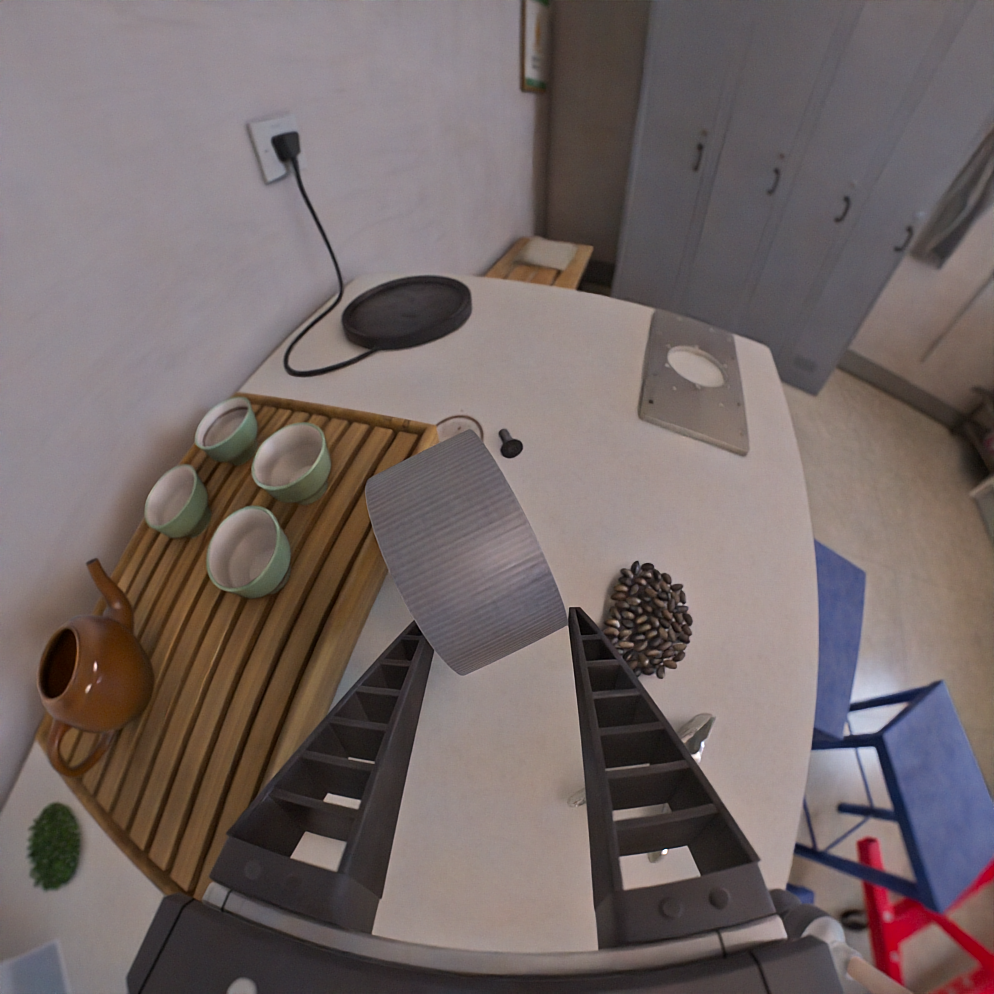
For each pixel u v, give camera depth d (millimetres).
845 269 947
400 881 173
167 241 247
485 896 168
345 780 91
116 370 253
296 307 492
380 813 81
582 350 431
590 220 1622
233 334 398
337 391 404
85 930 110
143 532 267
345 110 361
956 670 759
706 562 290
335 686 239
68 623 150
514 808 203
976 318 956
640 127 862
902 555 1031
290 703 206
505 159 973
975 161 547
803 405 1458
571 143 1274
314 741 95
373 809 77
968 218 663
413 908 162
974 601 883
